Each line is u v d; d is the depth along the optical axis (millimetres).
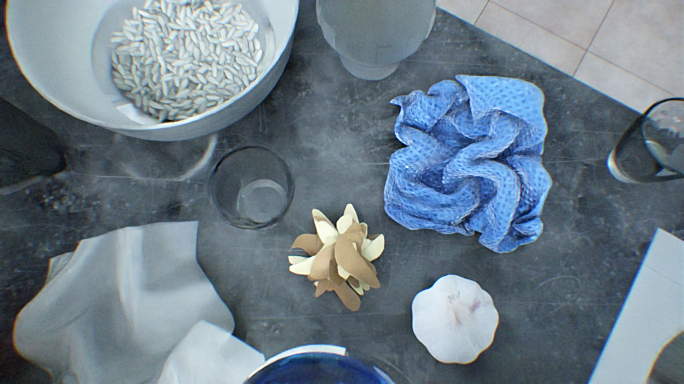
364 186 329
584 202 328
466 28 362
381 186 329
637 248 320
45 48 300
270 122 340
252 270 313
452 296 262
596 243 320
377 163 333
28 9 290
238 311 306
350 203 326
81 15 328
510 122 306
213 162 332
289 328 304
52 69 299
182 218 322
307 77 350
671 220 325
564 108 346
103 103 316
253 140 337
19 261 313
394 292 311
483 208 308
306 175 330
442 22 363
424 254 317
